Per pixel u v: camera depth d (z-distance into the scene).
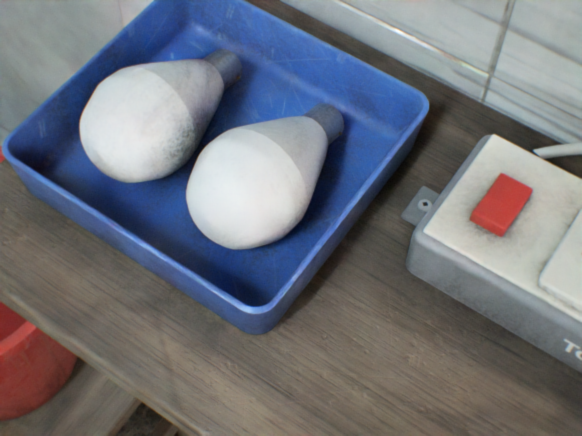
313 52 0.511
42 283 0.467
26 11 0.807
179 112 0.458
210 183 0.429
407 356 0.447
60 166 0.502
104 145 0.453
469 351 0.448
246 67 0.542
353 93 0.514
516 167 0.457
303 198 0.445
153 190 0.494
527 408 0.433
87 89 0.502
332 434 0.425
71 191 0.494
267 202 0.429
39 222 0.487
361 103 0.516
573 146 0.478
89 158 0.506
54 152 0.501
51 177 0.499
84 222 0.467
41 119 0.481
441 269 0.446
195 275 0.425
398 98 0.495
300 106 0.526
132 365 0.443
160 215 0.486
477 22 0.493
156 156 0.456
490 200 0.439
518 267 0.427
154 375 0.441
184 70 0.480
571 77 0.481
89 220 0.457
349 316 0.458
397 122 0.509
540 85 0.498
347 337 0.452
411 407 0.433
